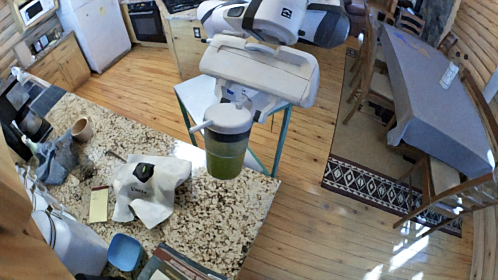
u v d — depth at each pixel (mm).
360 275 1119
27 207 50
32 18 1290
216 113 291
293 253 1271
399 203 1395
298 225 1387
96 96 2350
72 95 926
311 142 1801
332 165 1649
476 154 760
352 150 1728
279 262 1241
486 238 793
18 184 53
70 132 651
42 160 594
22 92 535
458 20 1627
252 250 1299
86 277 287
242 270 1220
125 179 542
